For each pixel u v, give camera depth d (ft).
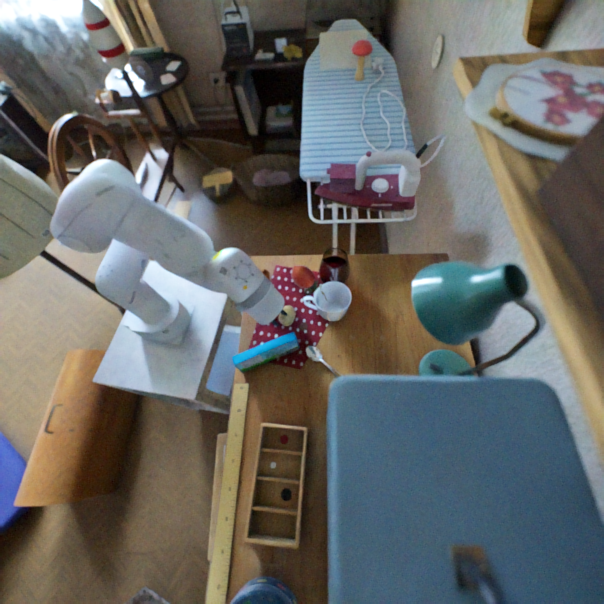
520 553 0.812
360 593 0.796
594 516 0.838
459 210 2.653
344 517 0.874
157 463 4.270
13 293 5.818
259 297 1.761
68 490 3.431
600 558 0.797
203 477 4.151
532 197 0.891
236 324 5.203
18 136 6.632
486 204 2.216
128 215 1.308
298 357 2.313
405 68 4.318
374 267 2.651
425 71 3.491
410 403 1.007
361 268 2.655
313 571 1.722
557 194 0.812
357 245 5.820
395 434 0.966
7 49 6.449
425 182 3.519
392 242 5.199
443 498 0.880
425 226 3.530
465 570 0.782
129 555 3.801
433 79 3.244
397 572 0.810
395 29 4.879
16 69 6.770
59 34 6.231
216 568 1.746
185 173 7.125
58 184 3.617
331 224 6.107
